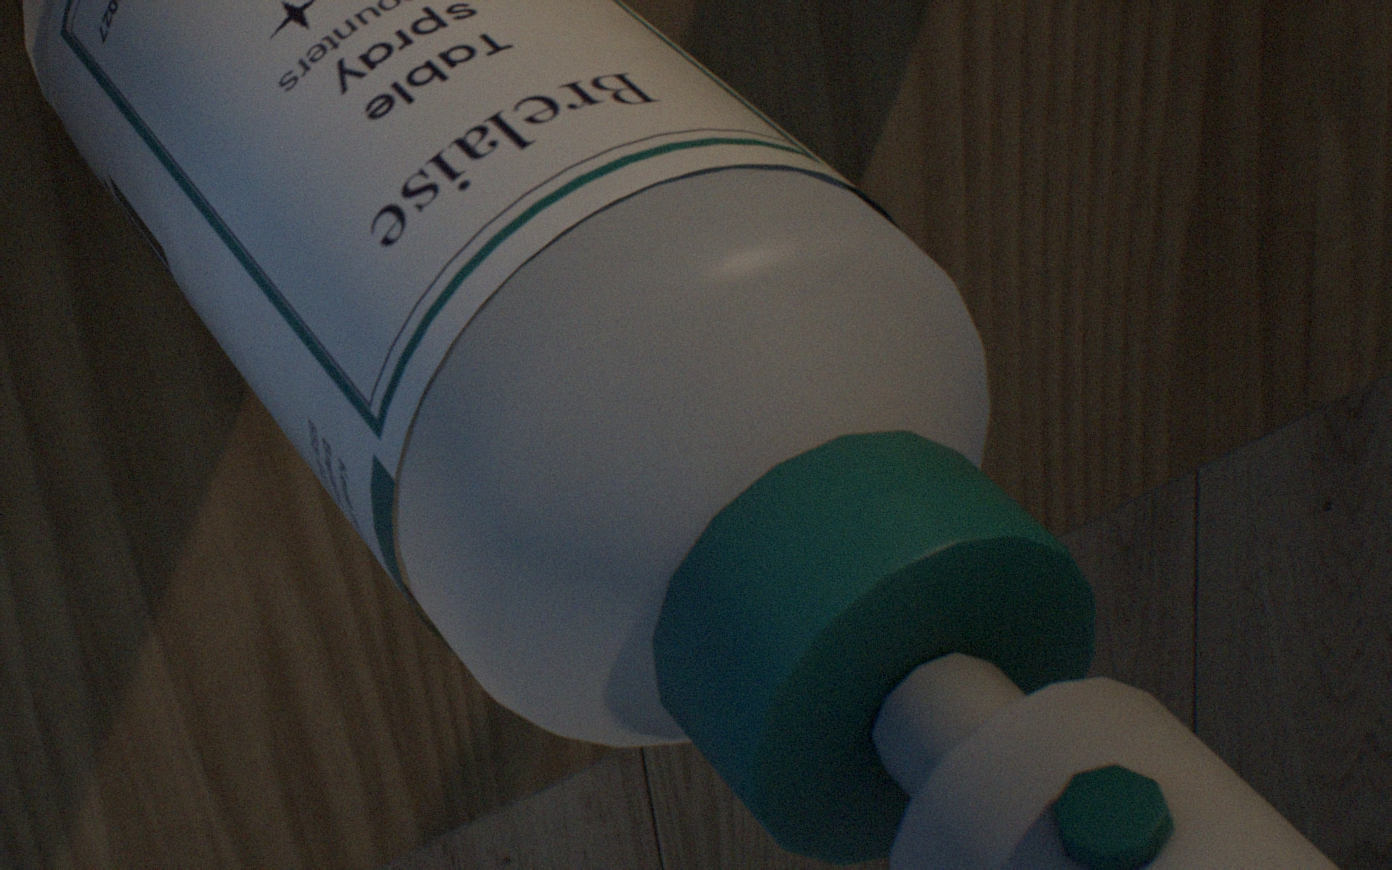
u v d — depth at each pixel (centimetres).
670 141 16.6
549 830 149.3
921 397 15.9
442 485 16.1
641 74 17.5
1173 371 32.4
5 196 24.4
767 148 16.8
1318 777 179.3
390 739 30.0
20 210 24.5
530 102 17.2
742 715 14.6
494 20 18.2
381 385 16.7
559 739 31.2
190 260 19.7
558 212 16.2
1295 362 33.3
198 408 26.5
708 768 152.2
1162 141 30.3
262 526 27.7
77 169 24.6
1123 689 13.8
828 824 15.1
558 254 16.0
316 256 17.7
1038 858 13.0
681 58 18.2
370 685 29.5
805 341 15.5
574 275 15.8
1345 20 30.5
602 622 15.8
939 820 13.5
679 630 15.2
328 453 17.6
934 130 28.7
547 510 15.6
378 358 16.8
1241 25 29.9
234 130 19.0
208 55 19.7
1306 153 31.4
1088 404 32.1
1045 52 28.8
